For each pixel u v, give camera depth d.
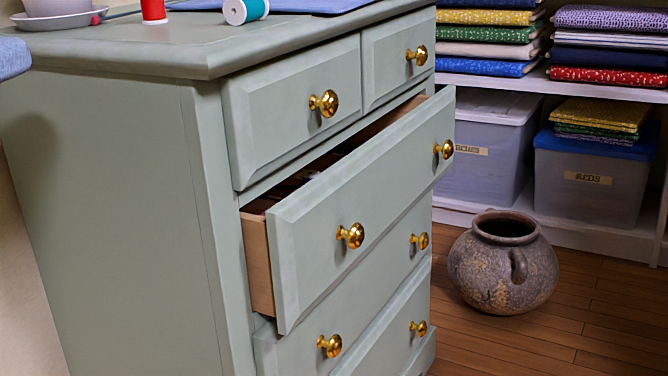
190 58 0.520
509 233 1.625
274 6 0.694
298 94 0.679
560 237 1.813
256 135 0.622
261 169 0.645
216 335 0.685
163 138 0.602
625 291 1.589
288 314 0.672
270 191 1.010
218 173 0.609
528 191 1.988
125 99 0.609
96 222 0.719
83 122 0.658
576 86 1.627
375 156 0.798
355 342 0.986
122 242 0.708
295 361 0.777
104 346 0.826
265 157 0.643
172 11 0.786
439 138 1.009
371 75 0.839
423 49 0.913
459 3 1.722
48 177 0.735
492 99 1.946
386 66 0.872
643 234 1.685
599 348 1.386
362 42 0.811
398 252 1.040
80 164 0.690
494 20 1.686
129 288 0.738
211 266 0.642
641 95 1.531
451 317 1.527
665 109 1.888
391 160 0.843
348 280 0.879
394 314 1.079
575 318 1.495
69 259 0.784
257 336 0.711
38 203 0.770
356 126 0.863
